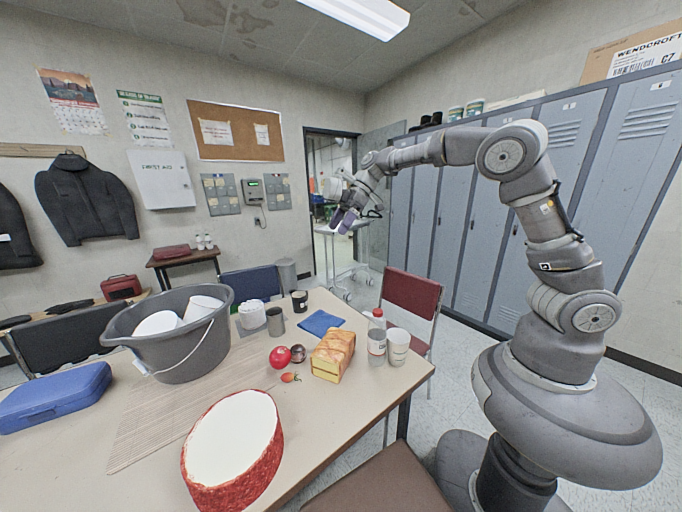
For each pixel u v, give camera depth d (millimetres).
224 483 381
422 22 1707
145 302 747
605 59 1144
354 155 3327
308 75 2440
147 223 2057
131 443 530
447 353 1724
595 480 404
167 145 1990
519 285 1605
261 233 2704
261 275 1464
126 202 1863
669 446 1080
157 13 1512
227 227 2464
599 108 1132
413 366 724
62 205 1667
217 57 2027
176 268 2287
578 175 1246
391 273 1336
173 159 1923
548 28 1501
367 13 1505
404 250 2458
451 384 1459
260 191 2443
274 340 876
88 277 1925
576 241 393
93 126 1712
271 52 2002
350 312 1048
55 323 944
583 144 1203
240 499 403
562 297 429
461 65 1977
